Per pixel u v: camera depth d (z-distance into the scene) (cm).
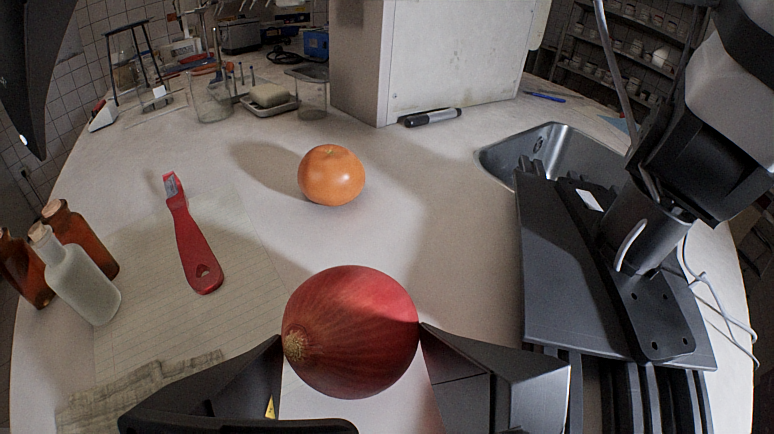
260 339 16.7
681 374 12.3
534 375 6.1
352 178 24.0
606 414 12.9
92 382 11.8
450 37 37.6
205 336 16.3
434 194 29.3
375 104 37.8
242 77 55.0
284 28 127.5
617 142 51.8
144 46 143.0
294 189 28.4
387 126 41.2
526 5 43.1
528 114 54.1
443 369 10.1
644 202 14.3
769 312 108.0
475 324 18.7
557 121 54.0
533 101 63.5
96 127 41.7
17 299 83.9
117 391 11.8
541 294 16.4
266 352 10.3
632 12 136.8
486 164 40.2
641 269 16.2
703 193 9.8
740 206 7.9
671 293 15.3
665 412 12.2
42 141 5.4
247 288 19.5
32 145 5.2
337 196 24.1
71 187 27.2
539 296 16.3
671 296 15.1
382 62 33.4
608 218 18.0
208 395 5.9
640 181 15.5
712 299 20.1
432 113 42.4
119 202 25.4
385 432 13.4
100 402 10.8
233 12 117.8
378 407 14.4
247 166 31.3
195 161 32.0
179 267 20.0
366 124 41.3
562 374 6.1
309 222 25.0
